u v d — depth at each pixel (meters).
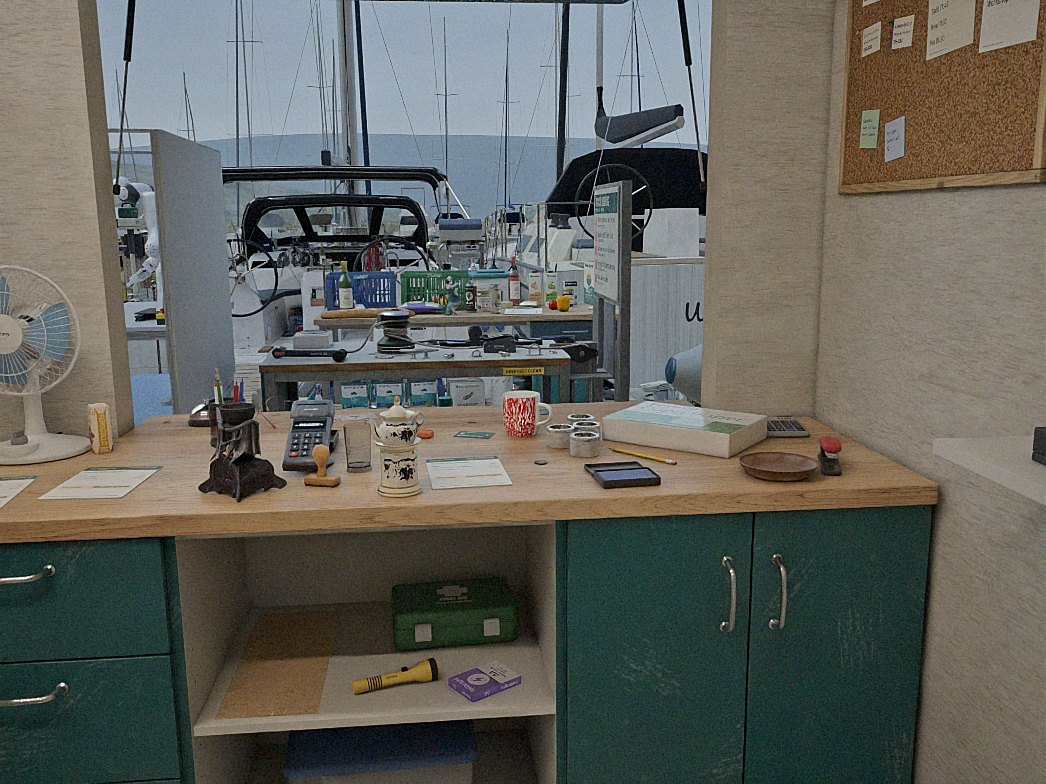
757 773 1.774
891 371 1.877
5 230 1.999
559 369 3.594
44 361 1.857
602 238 3.874
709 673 1.724
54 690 1.583
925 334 1.744
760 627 1.717
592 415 2.292
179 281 3.015
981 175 1.529
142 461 1.891
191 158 3.268
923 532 1.715
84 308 2.045
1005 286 1.497
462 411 2.353
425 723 1.979
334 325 5.072
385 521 1.590
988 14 1.504
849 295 2.057
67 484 1.723
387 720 1.709
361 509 1.581
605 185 3.830
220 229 3.778
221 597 1.919
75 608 1.577
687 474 1.760
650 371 9.335
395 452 1.620
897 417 1.858
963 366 1.622
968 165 1.573
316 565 2.189
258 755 2.218
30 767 1.622
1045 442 1.164
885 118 1.853
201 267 3.373
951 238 1.648
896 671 1.764
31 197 1.992
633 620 1.688
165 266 2.880
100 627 1.588
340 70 15.000
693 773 1.760
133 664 1.606
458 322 5.115
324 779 2.121
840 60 2.069
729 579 1.692
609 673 1.703
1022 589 1.475
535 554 2.012
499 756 2.205
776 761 1.773
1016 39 1.435
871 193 1.941
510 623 1.985
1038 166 1.385
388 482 1.634
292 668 1.886
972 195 1.581
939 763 1.737
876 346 1.938
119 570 1.573
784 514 1.680
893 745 1.793
